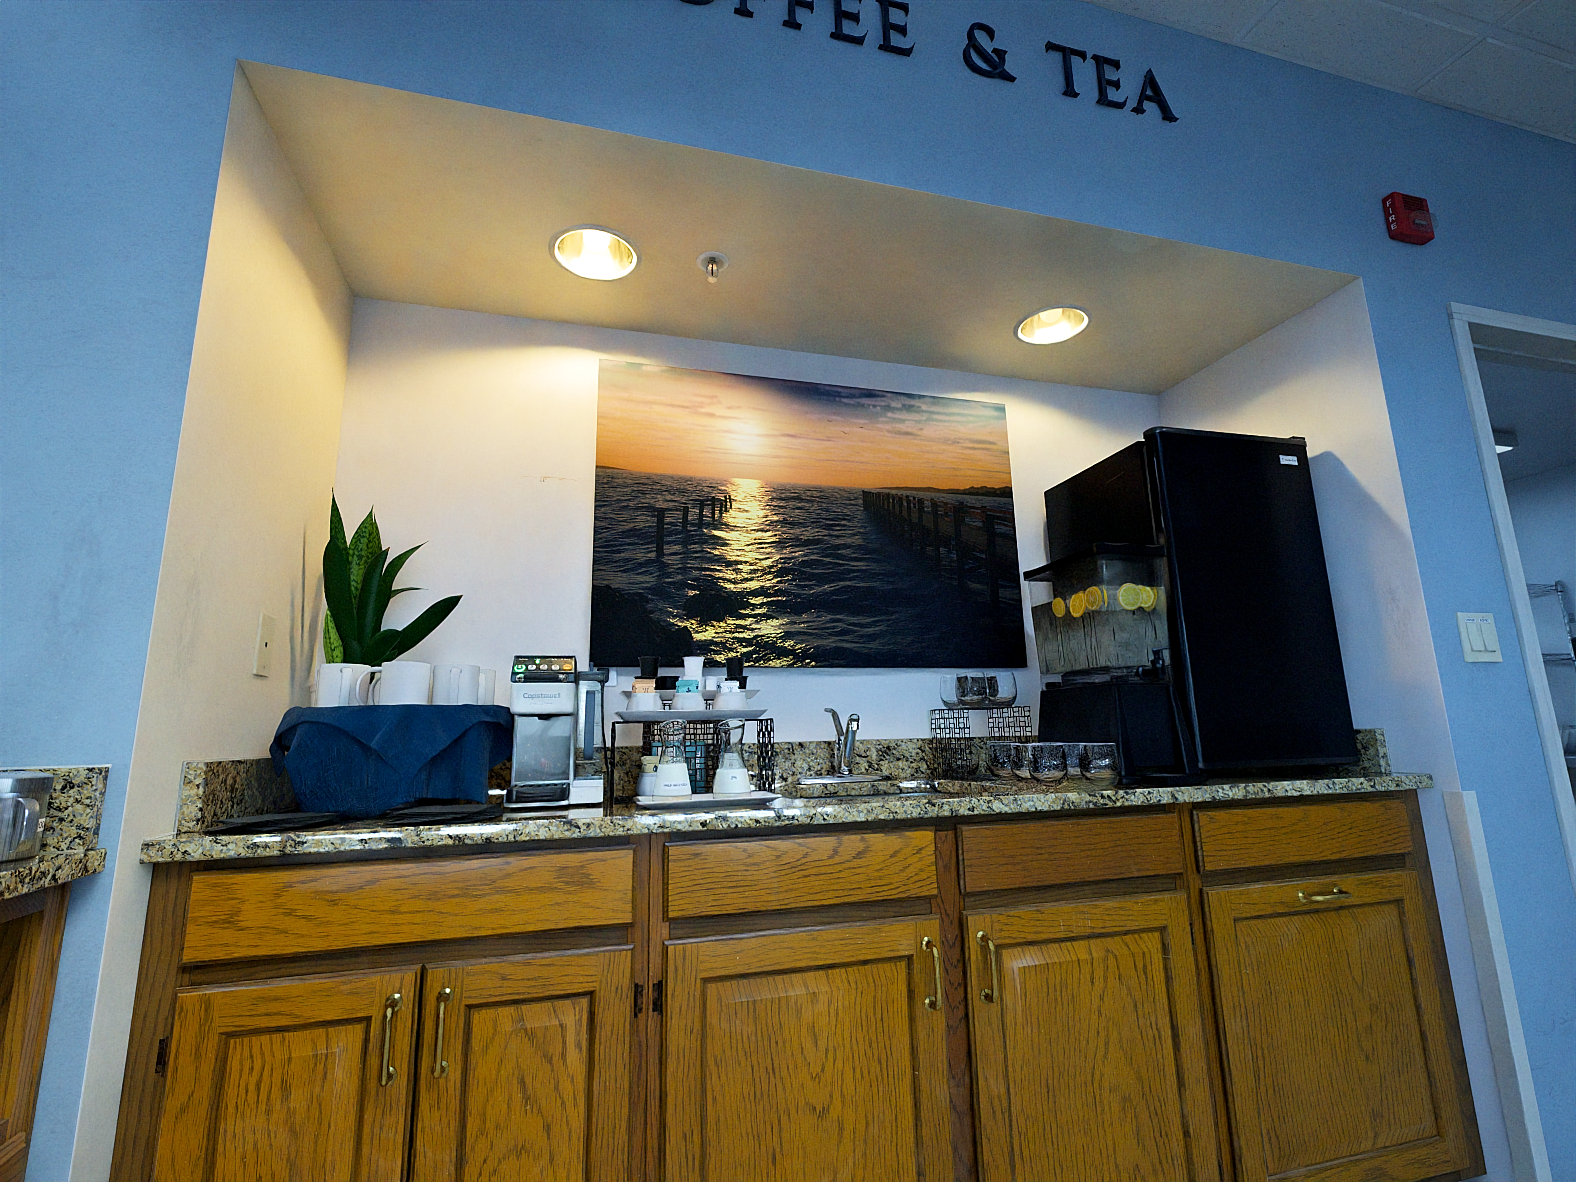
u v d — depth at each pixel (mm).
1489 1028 1576
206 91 1196
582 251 1804
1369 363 1867
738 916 1259
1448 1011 1627
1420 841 1700
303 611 1607
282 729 1280
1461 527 1811
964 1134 1291
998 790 1671
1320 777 1679
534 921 1156
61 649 1000
